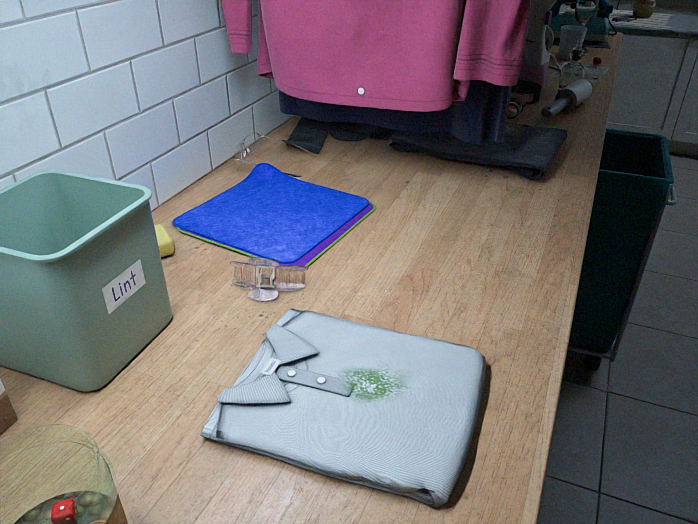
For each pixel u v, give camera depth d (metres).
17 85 0.685
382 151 1.169
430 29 0.854
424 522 0.498
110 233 0.585
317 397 0.607
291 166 1.106
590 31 1.899
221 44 1.028
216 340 0.691
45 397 0.614
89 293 0.574
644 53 3.283
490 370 0.652
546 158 1.055
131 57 0.840
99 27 0.776
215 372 0.647
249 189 1.013
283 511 0.506
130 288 0.630
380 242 0.879
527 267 0.825
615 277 1.763
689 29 2.155
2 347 0.626
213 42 1.006
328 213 0.941
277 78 0.997
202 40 0.978
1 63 0.661
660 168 1.711
